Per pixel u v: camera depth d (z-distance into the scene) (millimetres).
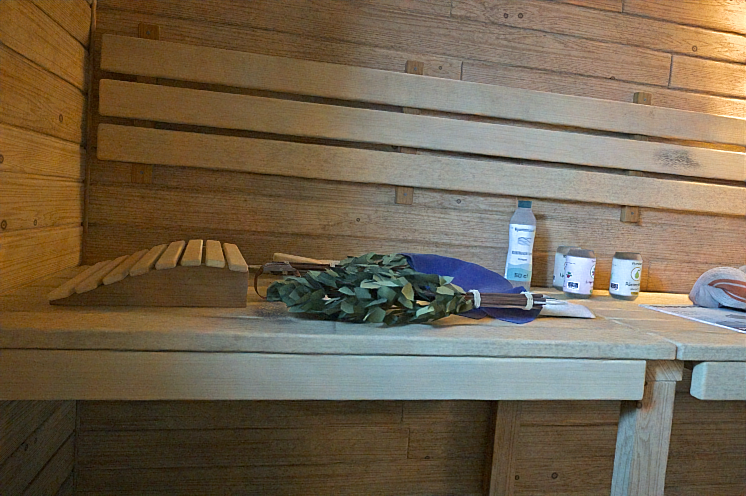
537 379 787
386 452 1368
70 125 1064
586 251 1231
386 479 1374
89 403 1213
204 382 690
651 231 1472
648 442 875
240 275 842
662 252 1485
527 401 1438
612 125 1374
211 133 1218
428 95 1269
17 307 736
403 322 816
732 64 1482
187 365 684
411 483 1389
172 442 1257
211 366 690
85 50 1124
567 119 1347
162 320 726
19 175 873
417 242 1339
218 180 1229
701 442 1565
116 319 712
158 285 806
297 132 1215
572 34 1376
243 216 1247
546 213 1403
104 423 1223
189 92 1161
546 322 922
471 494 1429
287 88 1202
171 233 1218
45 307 749
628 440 883
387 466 1371
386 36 1280
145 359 673
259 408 1292
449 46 1313
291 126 1211
